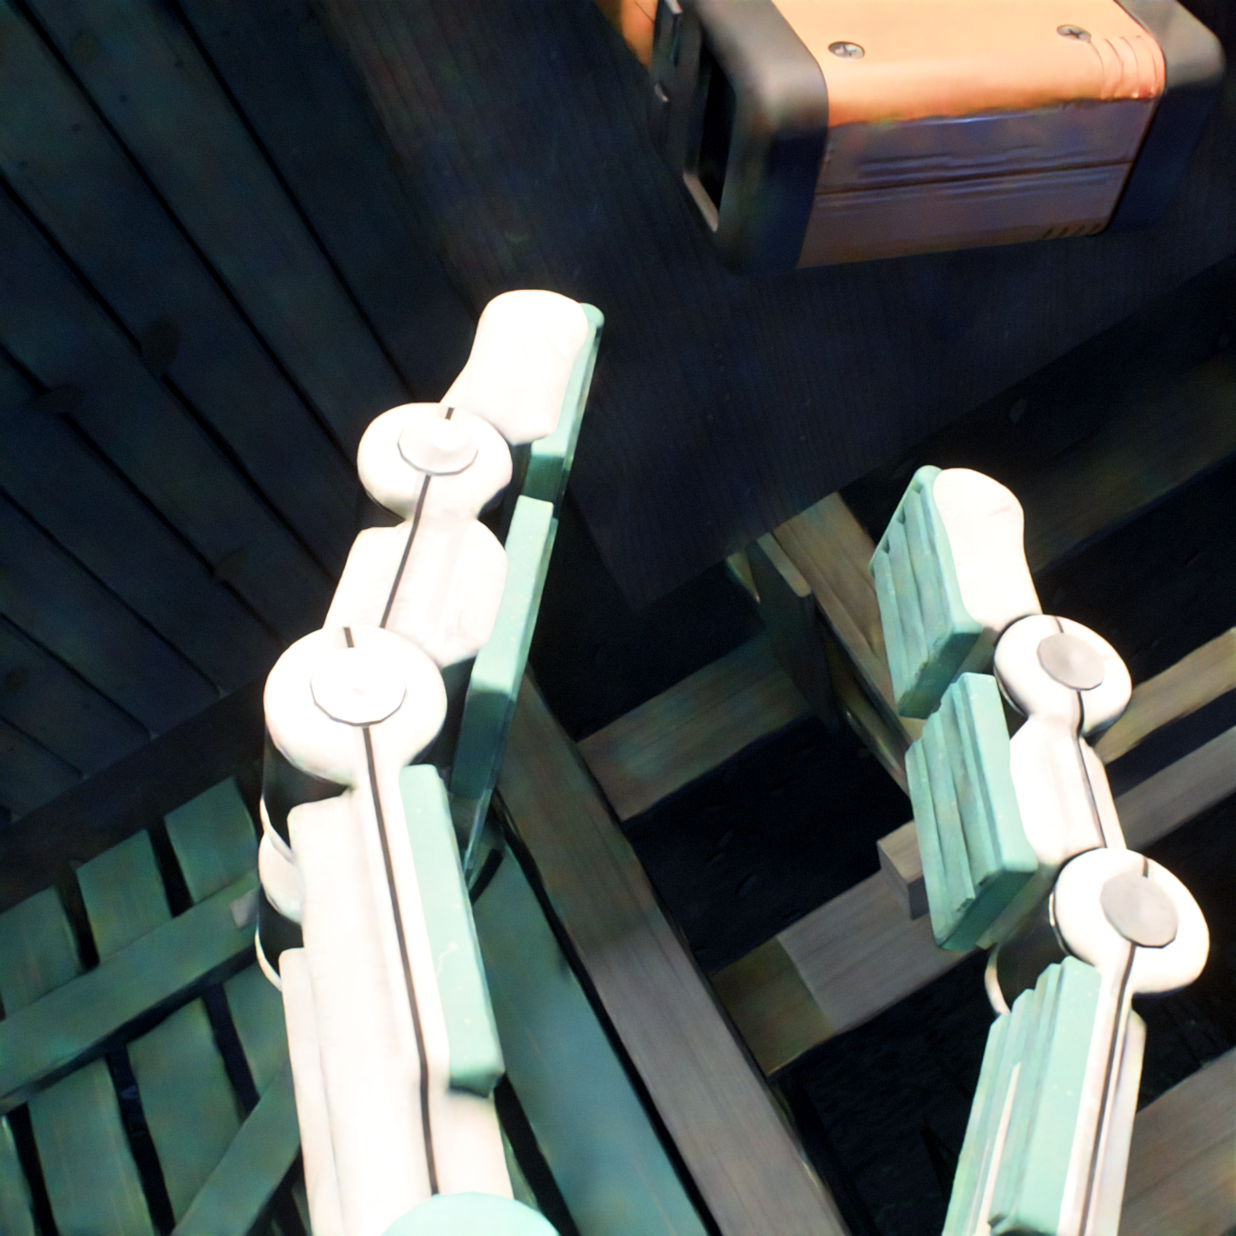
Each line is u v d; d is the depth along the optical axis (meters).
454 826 0.139
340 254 1.291
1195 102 0.216
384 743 0.112
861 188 0.210
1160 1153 1.266
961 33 0.209
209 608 1.547
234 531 1.480
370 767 0.111
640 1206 1.299
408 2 0.303
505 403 0.142
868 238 0.218
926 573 0.162
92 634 1.492
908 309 0.460
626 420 0.435
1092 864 0.135
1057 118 0.211
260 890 0.136
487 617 0.123
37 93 1.061
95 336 1.234
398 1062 0.098
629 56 0.339
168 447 1.360
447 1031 0.098
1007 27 0.212
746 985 1.442
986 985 0.145
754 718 1.593
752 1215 1.236
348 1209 0.096
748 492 0.492
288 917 0.131
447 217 0.348
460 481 0.133
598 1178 1.321
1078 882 0.133
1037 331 0.503
